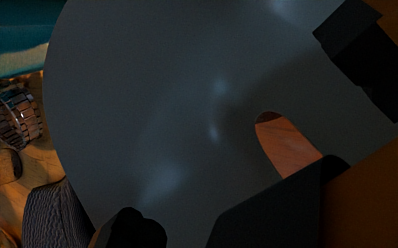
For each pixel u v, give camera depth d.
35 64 0.223
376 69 0.052
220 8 0.109
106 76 0.104
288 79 0.121
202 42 0.111
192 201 0.123
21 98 0.285
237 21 0.113
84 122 0.106
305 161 0.155
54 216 0.282
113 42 0.101
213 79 0.116
